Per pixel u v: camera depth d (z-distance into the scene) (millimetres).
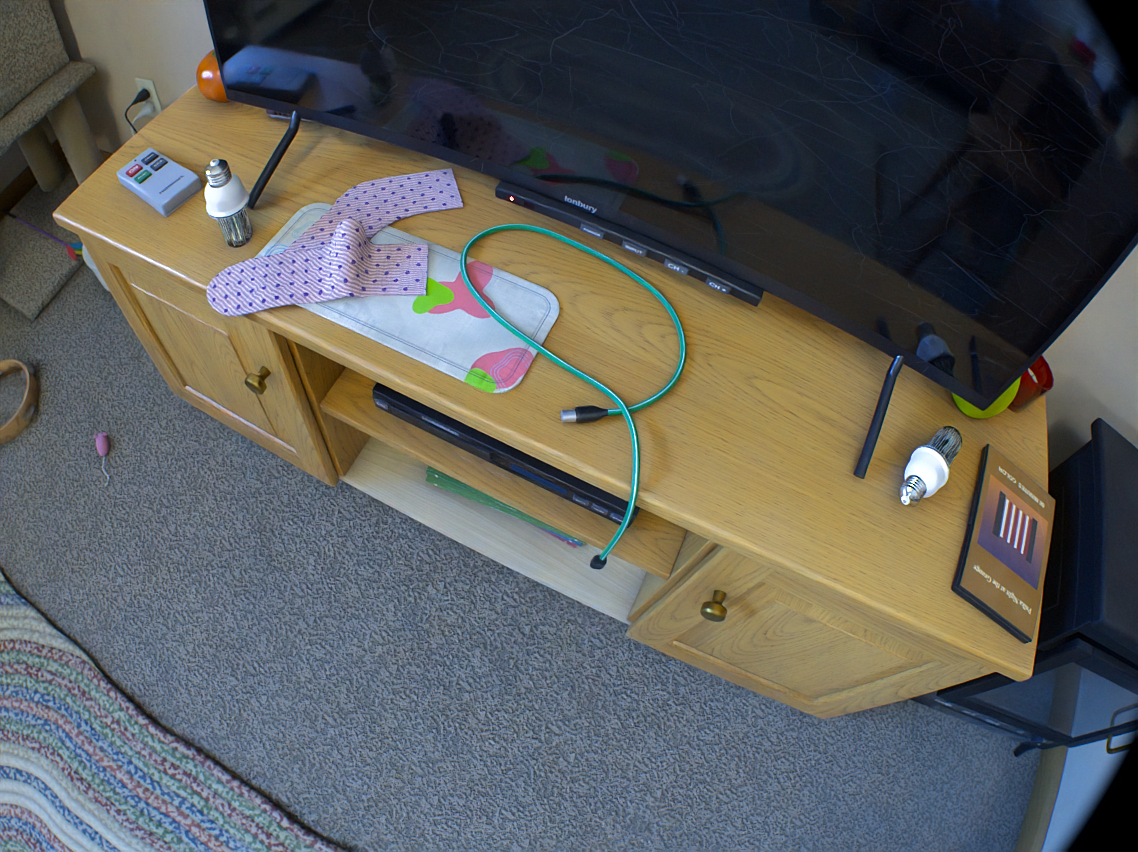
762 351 632
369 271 656
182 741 894
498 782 908
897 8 311
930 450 530
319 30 579
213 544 1085
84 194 740
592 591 981
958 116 343
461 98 582
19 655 934
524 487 816
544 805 889
